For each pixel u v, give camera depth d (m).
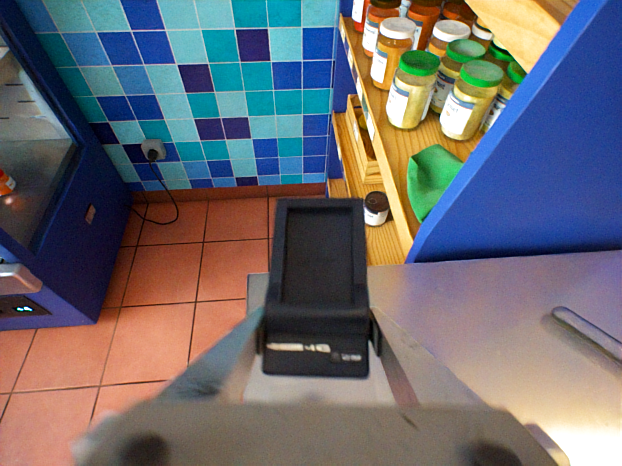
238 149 1.478
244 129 1.398
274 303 0.154
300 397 0.381
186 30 1.082
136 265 1.493
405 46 0.741
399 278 0.472
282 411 0.058
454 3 0.827
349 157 1.183
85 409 1.158
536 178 0.400
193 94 1.258
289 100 1.309
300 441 0.051
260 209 1.692
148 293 1.415
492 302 0.453
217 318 1.355
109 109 1.279
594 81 0.302
